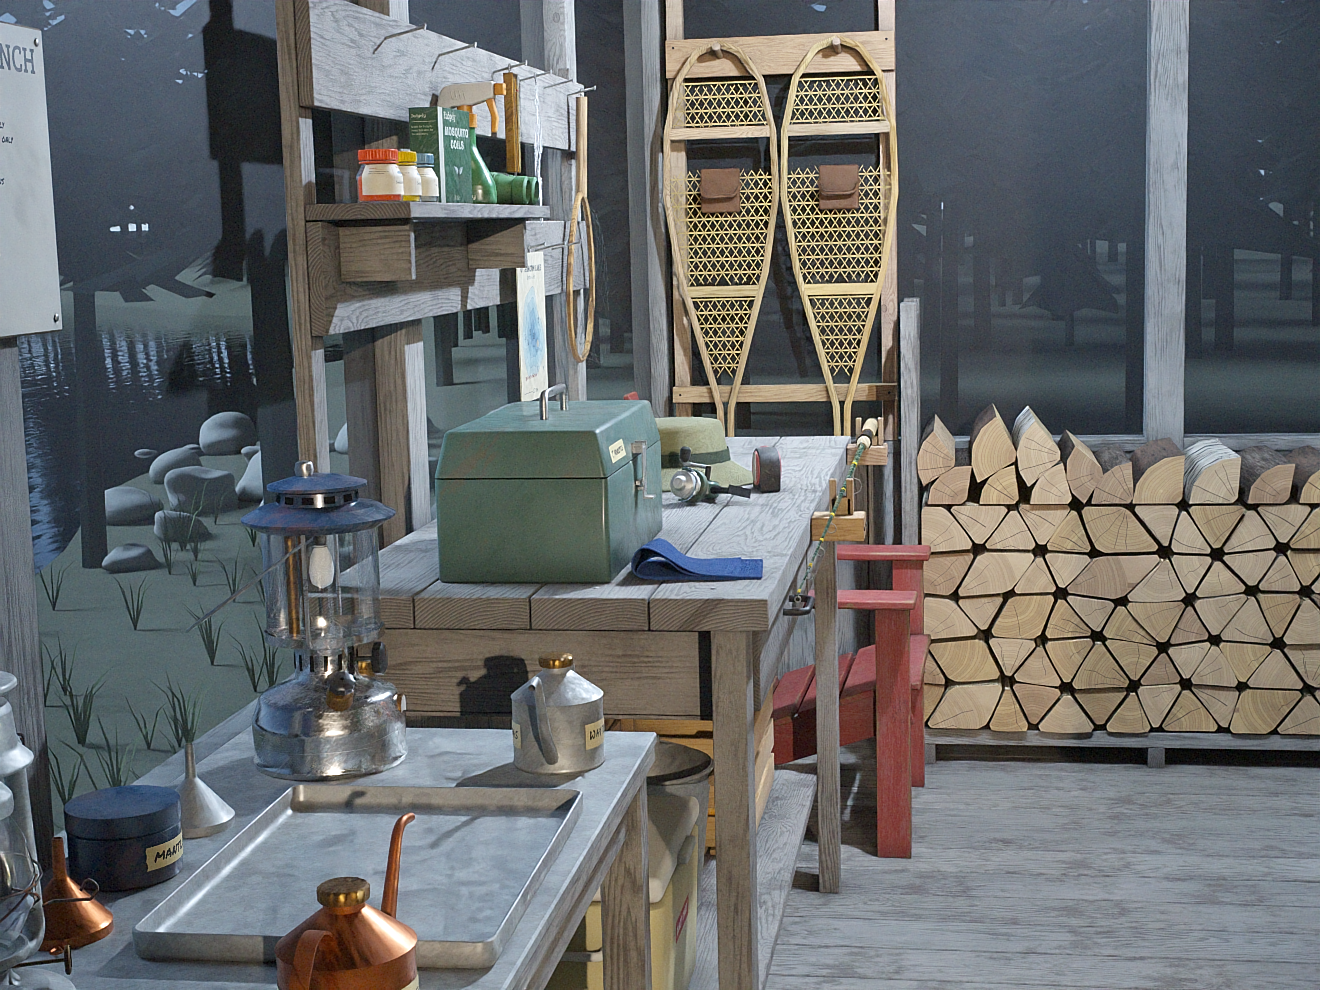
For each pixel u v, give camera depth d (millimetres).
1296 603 4338
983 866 3821
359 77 2264
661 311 4881
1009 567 4444
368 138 2557
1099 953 3354
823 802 3666
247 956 1332
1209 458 4420
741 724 2129
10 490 1516
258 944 1329
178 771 2000
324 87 2139
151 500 13770
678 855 2499
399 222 2171
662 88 4836
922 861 3860
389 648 2259
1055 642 4450
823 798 3665
